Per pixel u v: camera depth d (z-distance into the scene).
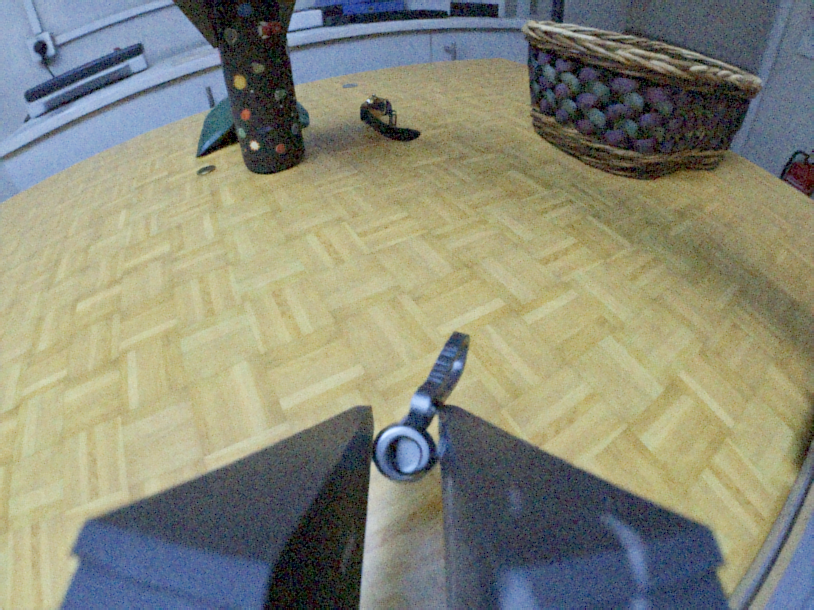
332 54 0.764
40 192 0.446
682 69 0.245
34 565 0.108
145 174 0.412
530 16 1.280
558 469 0.054
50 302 0.246
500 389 0.186
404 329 0.216
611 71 0.284
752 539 0.110
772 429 0.146
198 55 0.662
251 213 0.314
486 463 0.060
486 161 0.367
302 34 0.704
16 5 0.530
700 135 0.341
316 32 0.707
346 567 0.063
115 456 0.158
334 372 0.197
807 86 0.877
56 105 0.623
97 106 0.545
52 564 0.111
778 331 0.195
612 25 1.495
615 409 0.172
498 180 0.337
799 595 0.069
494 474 0.054
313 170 0.365
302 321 0.223
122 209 0.349
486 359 0.199
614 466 0.151
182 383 0.192
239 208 0.322
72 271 0.275
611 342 0.202
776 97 1.022
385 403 0.183
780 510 0.115
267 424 0.175
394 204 0.310
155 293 0.246
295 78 0.759
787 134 1.049
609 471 0.149
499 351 0.202
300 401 0.185
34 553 0.112
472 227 0.284
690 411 0.164
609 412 0.171
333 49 0.756
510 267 0.250
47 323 0.229
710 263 0.250
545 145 0.401
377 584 0.123
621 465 0.150
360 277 0.248
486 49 0.949
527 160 0.370
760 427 0.149
